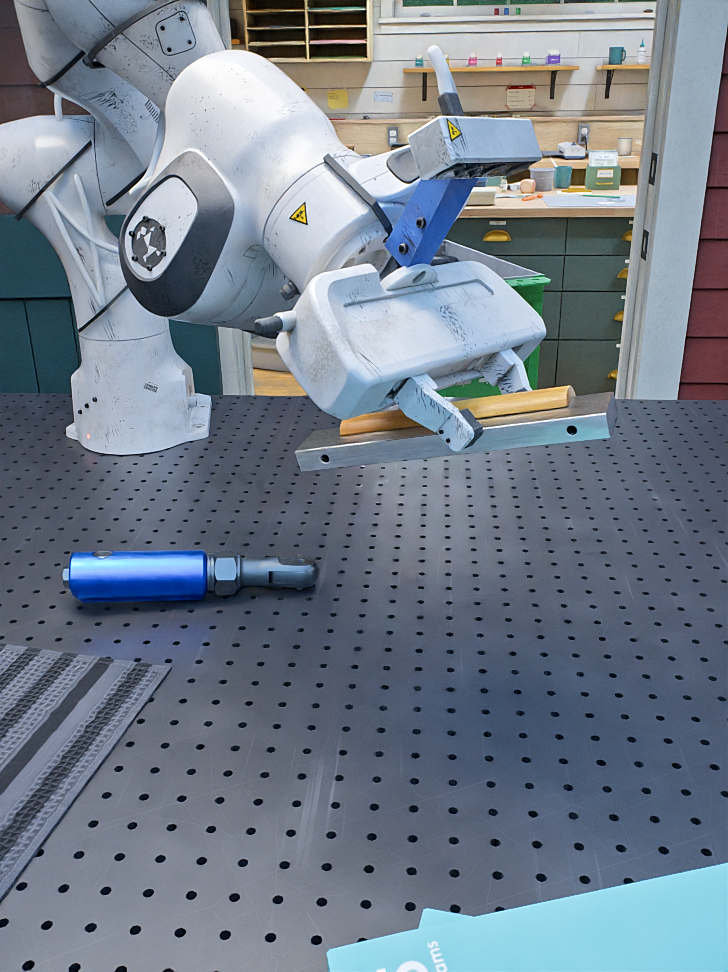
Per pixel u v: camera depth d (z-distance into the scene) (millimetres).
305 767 616
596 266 3438
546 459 1099
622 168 5287
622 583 831
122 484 1049
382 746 634
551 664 719
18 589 837
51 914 511
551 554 883
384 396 517
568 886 523
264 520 959
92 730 650
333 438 593
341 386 492
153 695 690
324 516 966
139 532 938
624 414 1239
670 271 1877
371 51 5139
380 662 725
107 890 529
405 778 605
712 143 1793
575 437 518
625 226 3371
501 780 602
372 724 656
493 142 501
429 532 929
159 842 557
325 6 5188
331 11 4979
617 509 971
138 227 609
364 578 846
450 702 677
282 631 767
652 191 1845
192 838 560
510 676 705
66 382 1935
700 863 537
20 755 627
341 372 489
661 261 1870
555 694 684
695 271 1893
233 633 765
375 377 492
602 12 5160
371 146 5393
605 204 3367
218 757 626
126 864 542
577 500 993
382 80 5332
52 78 920
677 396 1987
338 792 594
